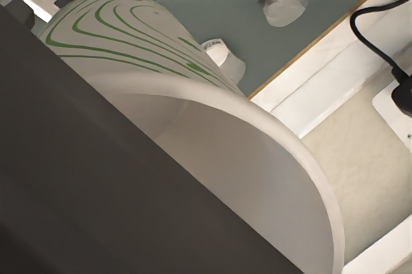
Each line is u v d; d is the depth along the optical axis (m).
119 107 0.206
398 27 0.635
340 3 0.599
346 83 0.647
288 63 0.634
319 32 0.619
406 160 0.607
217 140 0.180
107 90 0.092
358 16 0.629
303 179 0.114
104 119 0.054
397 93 0.567
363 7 0.622
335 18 0.614
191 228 0.052
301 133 0.659
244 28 0.563
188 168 0.189
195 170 0.186
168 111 0.209
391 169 0.612
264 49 0.599
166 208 0.051
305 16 0.590
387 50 0.634
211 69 0.124
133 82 0.092
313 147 0.663
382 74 0.647
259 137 0.143
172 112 0.209
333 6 0.598
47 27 0.168
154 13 0.166
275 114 0.679
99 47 0.118
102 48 0.117
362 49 0.649
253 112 0.097
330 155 0.650
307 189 0.115
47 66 0.053
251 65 0.608
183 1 0.503
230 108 0.096
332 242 0.111
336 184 0.637
